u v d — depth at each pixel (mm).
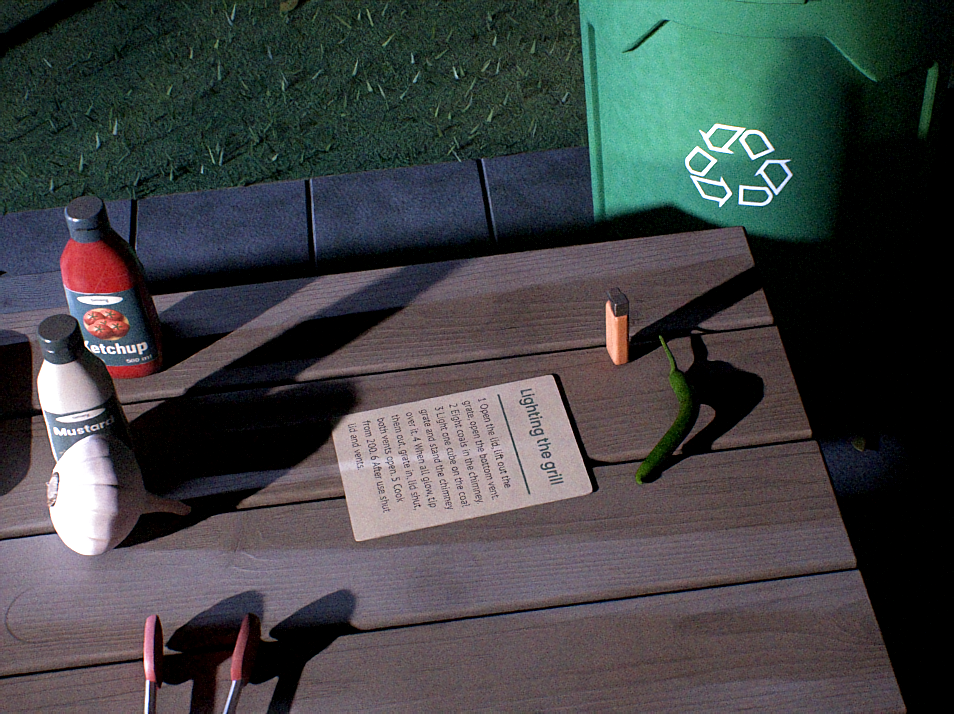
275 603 1487
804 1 2172
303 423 1634
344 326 1725
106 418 1546
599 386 1646
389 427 1621
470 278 1764
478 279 1762
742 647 1427
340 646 1451
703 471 1564
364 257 2948
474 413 1627
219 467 1601
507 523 1534
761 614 1449
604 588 1478
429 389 1656
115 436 1562
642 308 1718
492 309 1729
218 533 1546
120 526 1491
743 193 2454
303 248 2975
